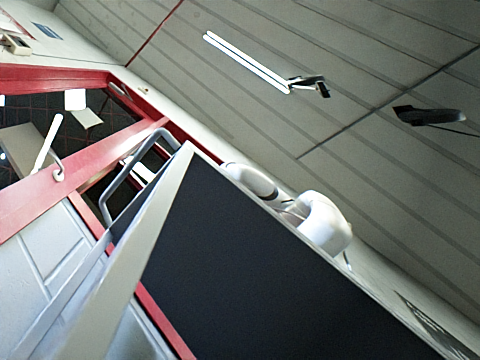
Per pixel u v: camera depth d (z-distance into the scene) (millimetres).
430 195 1911
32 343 396
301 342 418
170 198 326
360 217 2142
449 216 1851
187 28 3197
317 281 409
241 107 2762
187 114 2989
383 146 2076
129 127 1921
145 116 2383
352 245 1865
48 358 133
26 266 573
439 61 1913
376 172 2095
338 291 393
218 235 508
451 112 1651
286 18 2538
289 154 2464
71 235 706
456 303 1814
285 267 436
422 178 1933
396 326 354
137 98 2548
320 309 405
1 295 501
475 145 1794
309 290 415
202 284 523
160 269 584
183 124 2467
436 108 1905
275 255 446
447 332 1381
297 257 427
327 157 2293
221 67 2914
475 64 1810
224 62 2895
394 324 355
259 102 2646
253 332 462
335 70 2286
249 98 2716
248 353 465
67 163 1139
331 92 2296
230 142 2816
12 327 467
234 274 486
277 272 443
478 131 1783
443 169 1878
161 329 595
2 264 552
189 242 544
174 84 3274
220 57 2926
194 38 3133
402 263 1983
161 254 584
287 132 2490
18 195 849
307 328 414
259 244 462
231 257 491
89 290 182
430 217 1906
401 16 2046
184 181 557
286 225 444
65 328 154
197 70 3090
